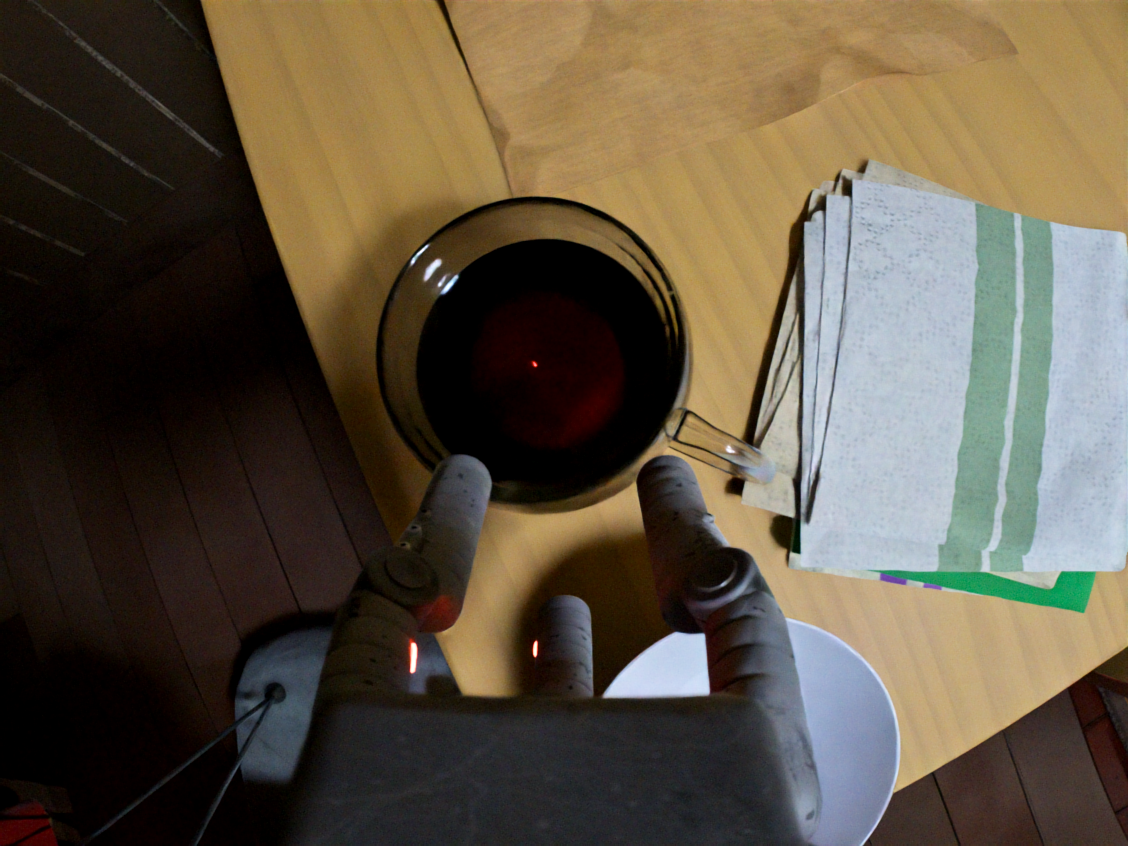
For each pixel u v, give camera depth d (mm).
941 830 850
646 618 248
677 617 123
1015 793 839
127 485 1076
